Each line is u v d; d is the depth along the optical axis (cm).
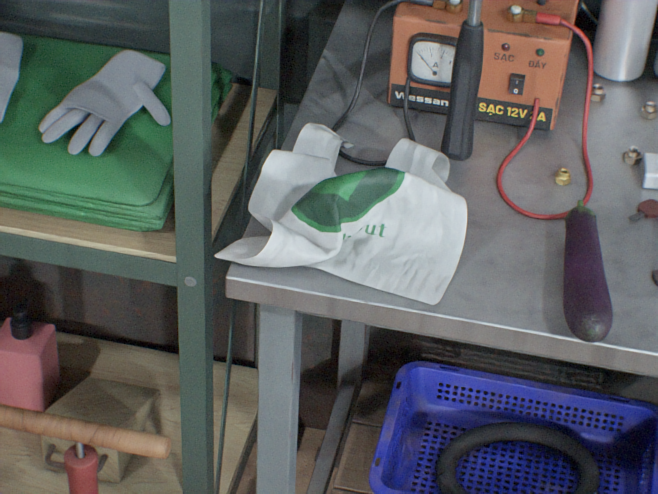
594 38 196.3
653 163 172.2
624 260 162.1
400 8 174.5
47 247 187.5
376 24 196.5
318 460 225.5
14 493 226.0
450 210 159.2
